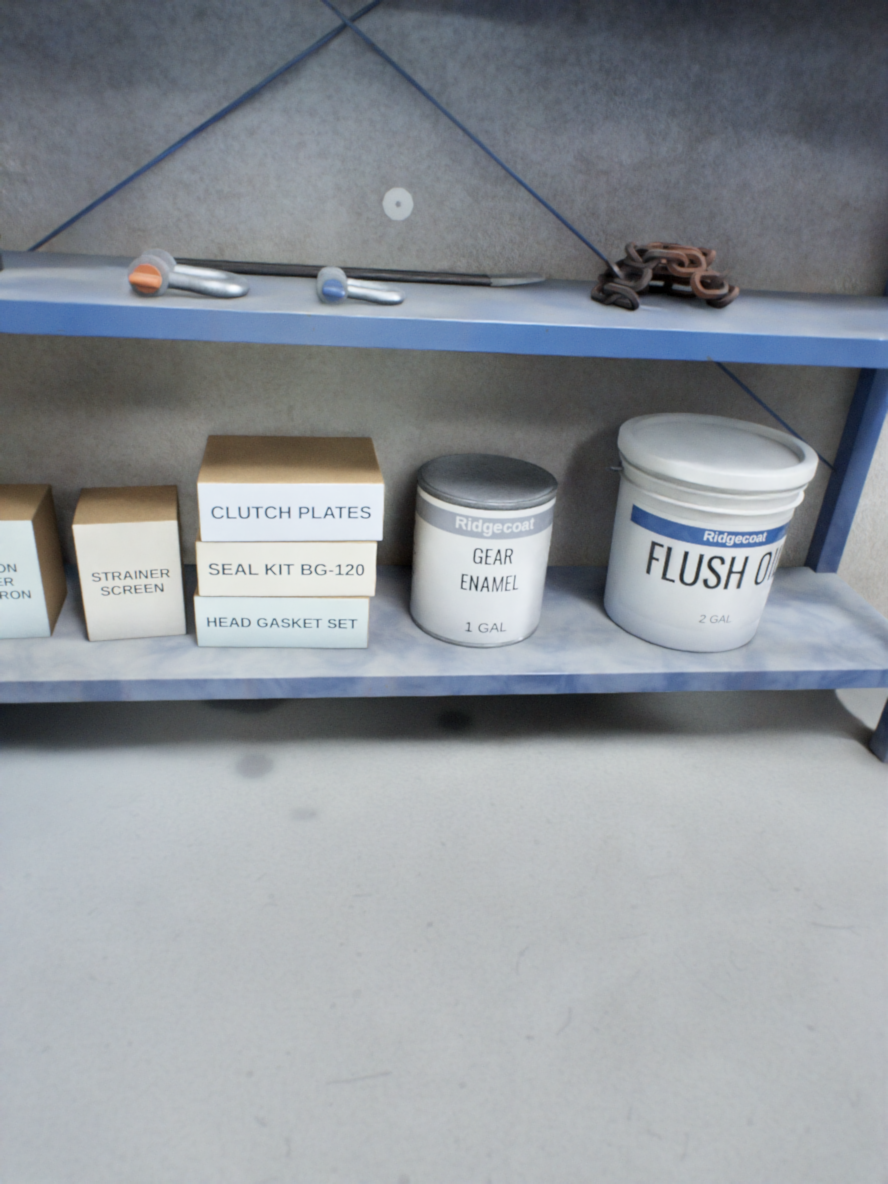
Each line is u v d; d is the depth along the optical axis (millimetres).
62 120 967
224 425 1152
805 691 1309
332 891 910
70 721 1127
